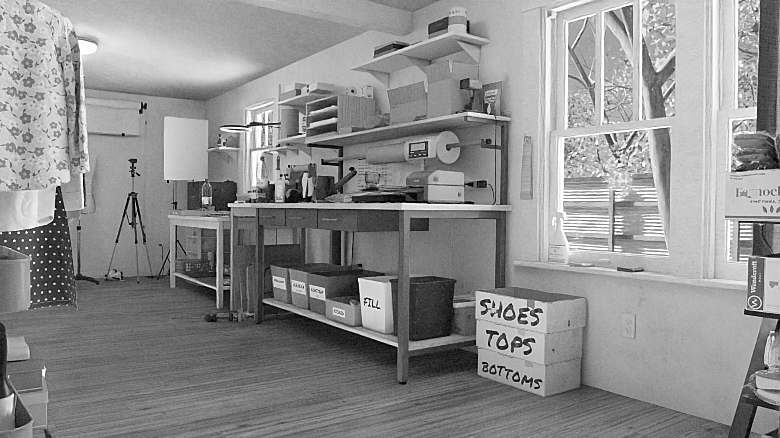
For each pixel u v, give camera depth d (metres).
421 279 3.270
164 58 5.317
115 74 5.970
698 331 2.430
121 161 6.955
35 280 2.117
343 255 4.749
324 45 4.865
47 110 1.805
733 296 2.316
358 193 3.145
